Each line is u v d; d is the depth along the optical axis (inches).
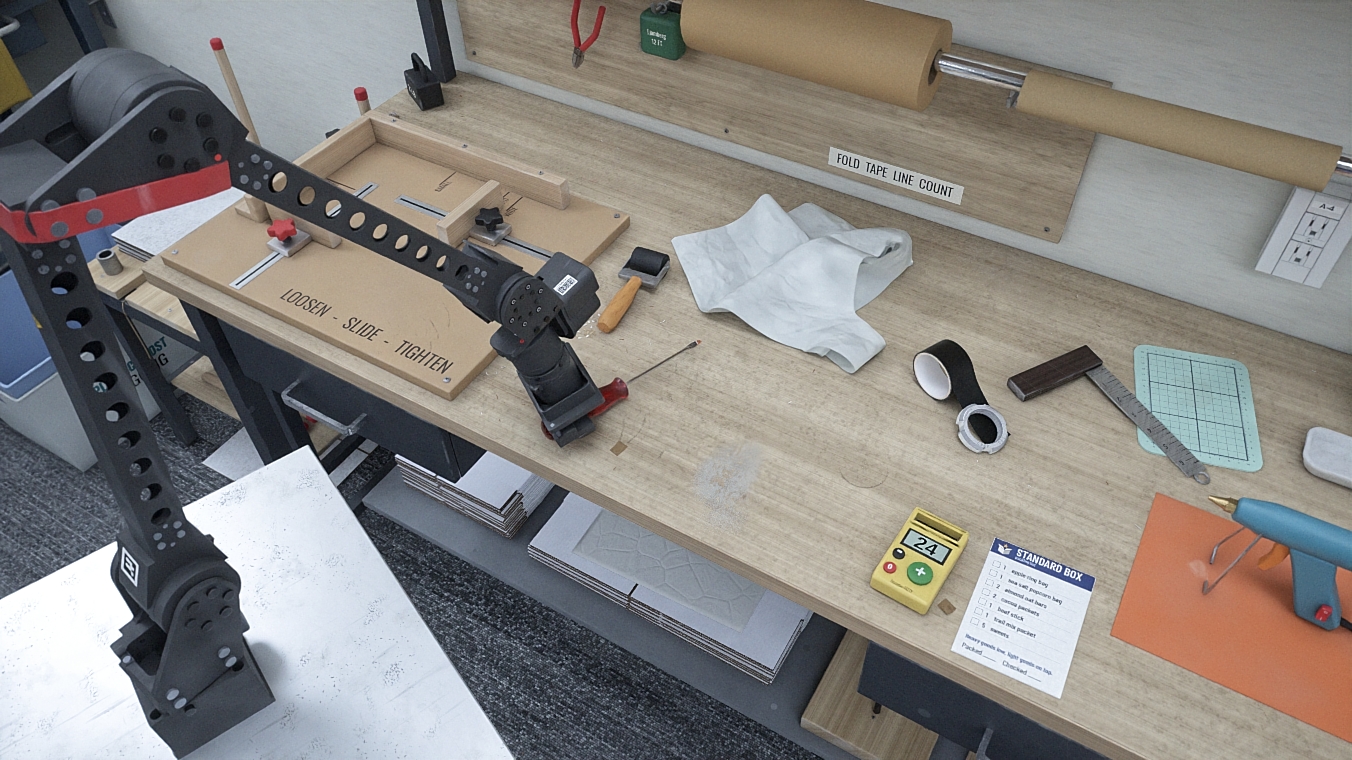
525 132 62.56
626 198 57.52
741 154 59.94
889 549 39.38
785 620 65.03
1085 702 35.78
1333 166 36.26
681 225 55.66
